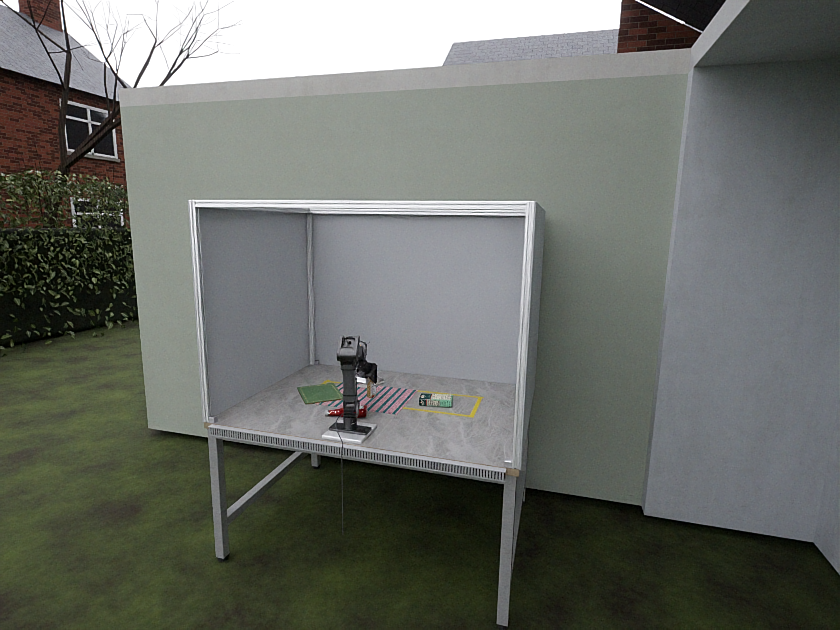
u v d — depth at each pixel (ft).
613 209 8.802
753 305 8.164
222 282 7.833
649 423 9.261
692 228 8.218
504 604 6.730
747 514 8.748
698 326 8.447
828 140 7.509
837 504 7.915
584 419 9.584
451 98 9.245
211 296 7.606
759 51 7.086
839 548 7.784
